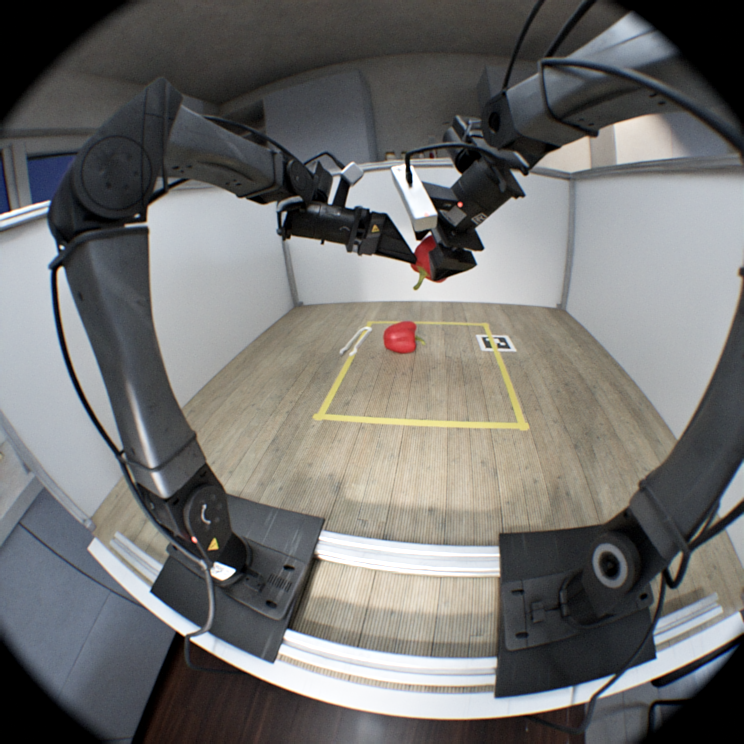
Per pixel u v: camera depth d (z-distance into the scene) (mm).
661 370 387
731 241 136
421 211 252
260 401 590
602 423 412
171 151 123
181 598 202
